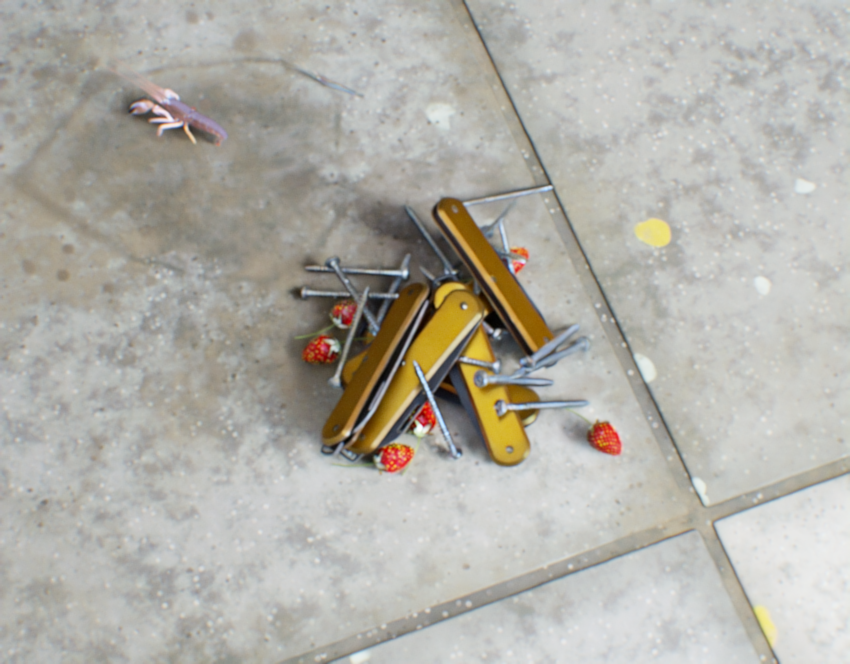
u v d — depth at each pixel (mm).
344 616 745
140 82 889
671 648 741
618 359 815
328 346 795
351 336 786
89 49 900
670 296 831
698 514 775
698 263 841
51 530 762
